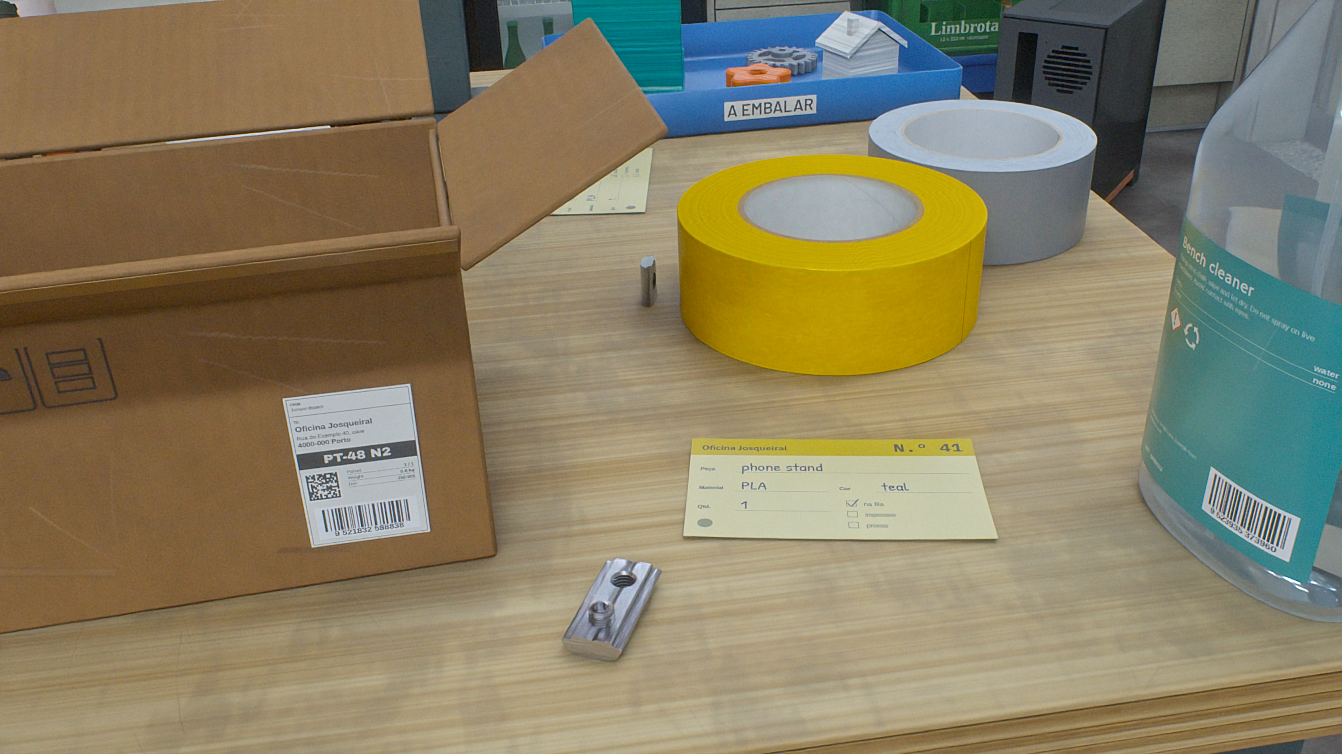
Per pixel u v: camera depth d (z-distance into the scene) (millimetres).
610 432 477
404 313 361
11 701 358
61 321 339
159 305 337
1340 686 360
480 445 388
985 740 348
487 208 384
